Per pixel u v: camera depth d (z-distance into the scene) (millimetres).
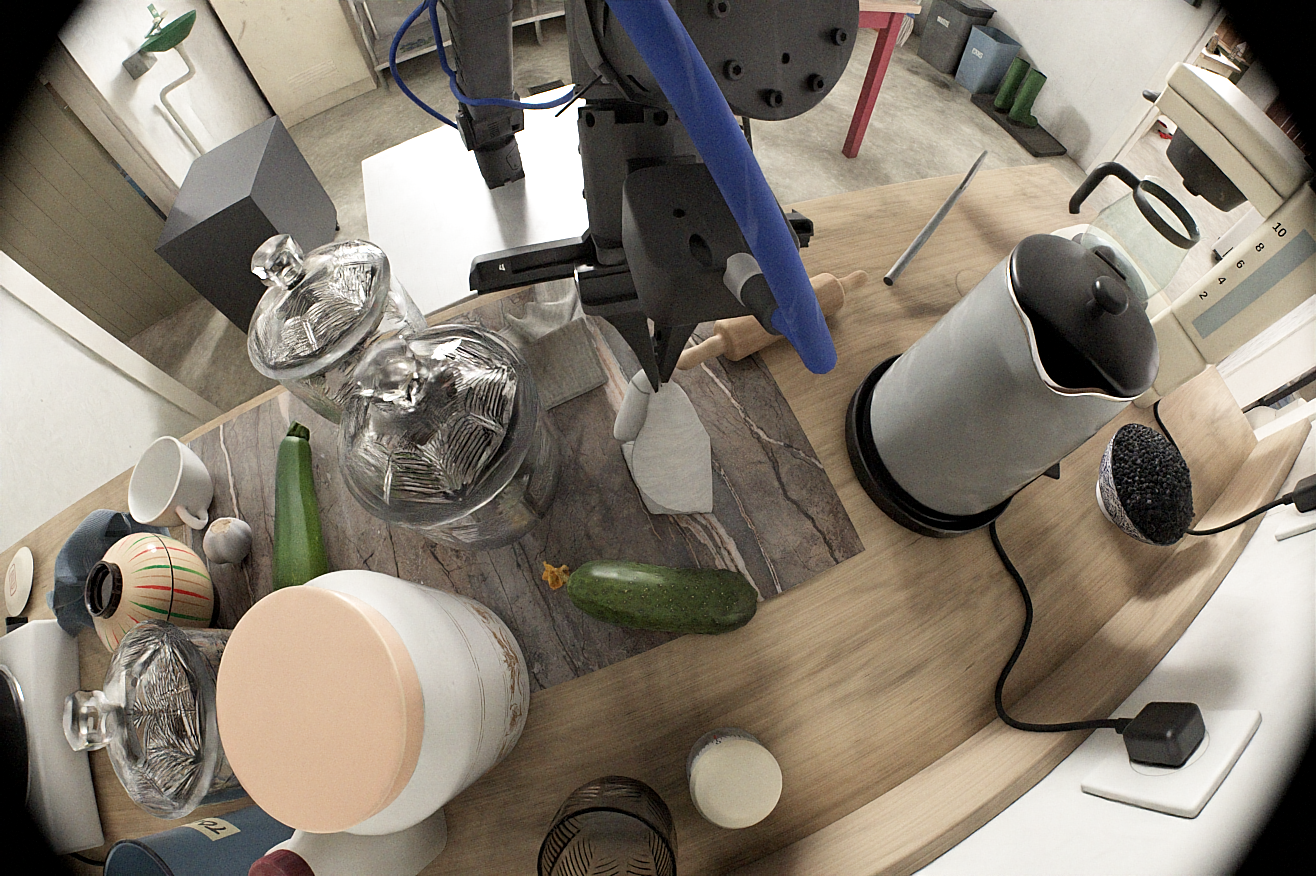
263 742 171
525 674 326
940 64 2342
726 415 425
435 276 525
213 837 213
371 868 210
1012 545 373
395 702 182
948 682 332
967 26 2029
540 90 2195
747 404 429
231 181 1143
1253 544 261
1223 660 185
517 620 361
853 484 400
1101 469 361
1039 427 235
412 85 2338
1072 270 213
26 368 610
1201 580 267
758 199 64
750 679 342
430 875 280
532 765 319
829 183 1840
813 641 351
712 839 295
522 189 580
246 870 211
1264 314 238
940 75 2362
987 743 286
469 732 215
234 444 425
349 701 182
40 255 1052
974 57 2114
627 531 388
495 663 275
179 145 1296
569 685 343
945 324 292
